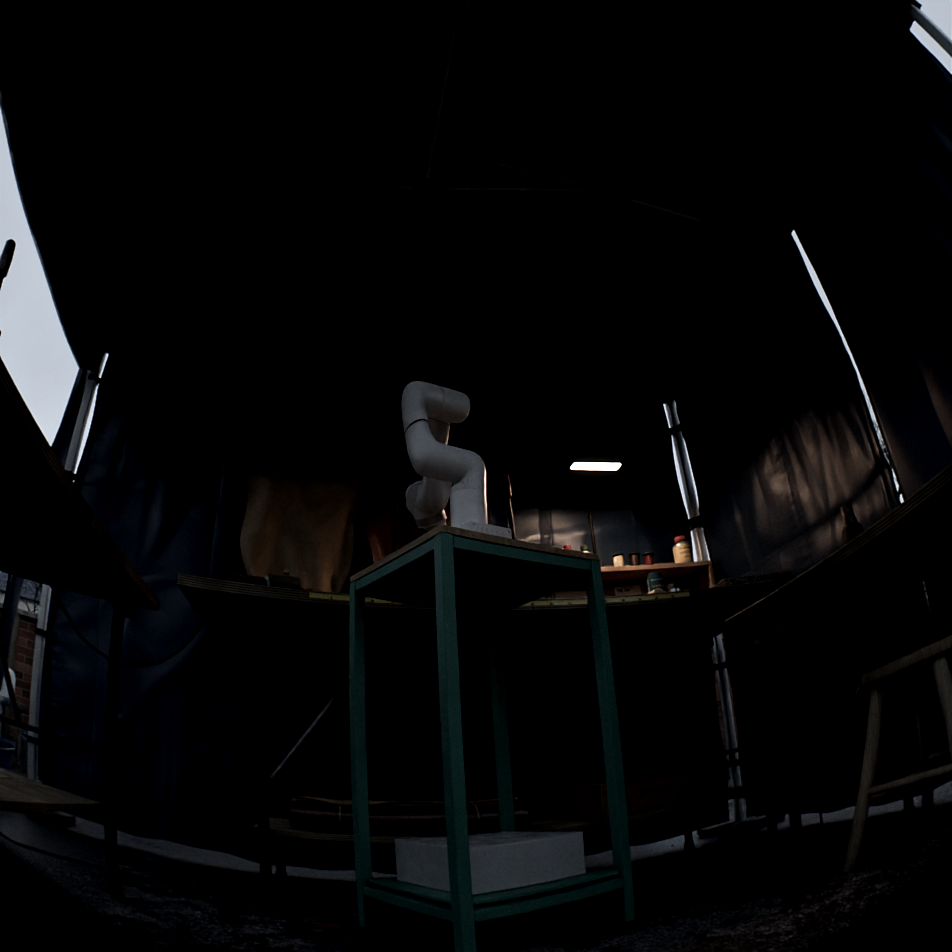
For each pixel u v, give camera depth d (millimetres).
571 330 3051
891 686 1196
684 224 2606
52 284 2081
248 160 2438
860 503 1696
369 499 2299
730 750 1551
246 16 1972
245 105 2211
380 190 2631
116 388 2414
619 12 2153
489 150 2705
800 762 1585
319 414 2588
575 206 2721
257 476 2256
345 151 2593
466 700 1976
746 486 2308
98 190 2246
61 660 1662
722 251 2687
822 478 1899
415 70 2592
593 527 2516
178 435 2375
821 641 1696
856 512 1704
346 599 1479
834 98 1939
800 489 2004
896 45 1634
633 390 2987
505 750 1267
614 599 1616
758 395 2312
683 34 2093
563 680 2084
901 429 1561
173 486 2229
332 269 2733
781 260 2258
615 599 1616
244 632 1737
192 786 1531
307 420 2557
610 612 1639
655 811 1300
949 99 1428
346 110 2570
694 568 2269
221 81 2092
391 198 2641
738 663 2095
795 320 2146
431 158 1948
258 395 2561
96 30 1761
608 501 2613
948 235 1447
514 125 2594
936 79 1474
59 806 673
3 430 680
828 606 1365
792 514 2023
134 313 2687
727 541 2357
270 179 2603
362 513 2363
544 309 2967
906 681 1292
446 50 2554
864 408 1748
